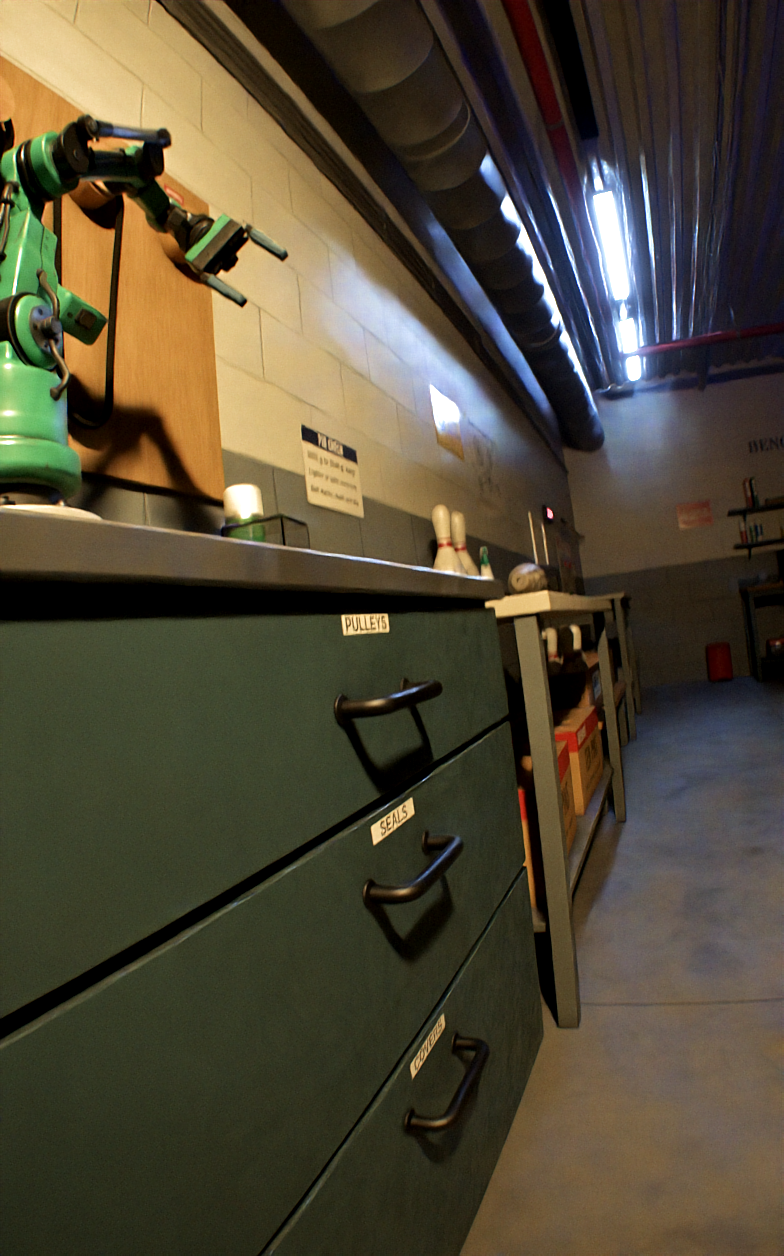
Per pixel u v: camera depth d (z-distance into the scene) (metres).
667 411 6.176
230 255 0.716
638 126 2.572
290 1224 0.321
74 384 0.848
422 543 2.205
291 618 0.443
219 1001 0.315
